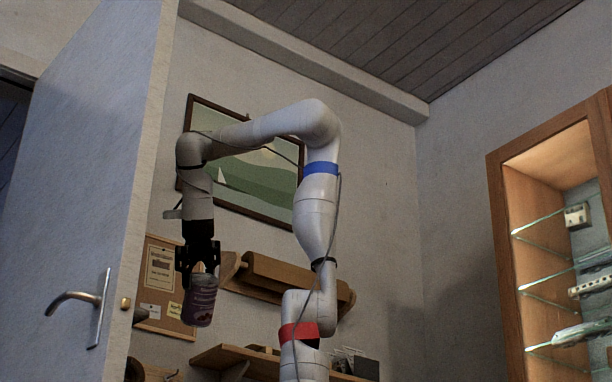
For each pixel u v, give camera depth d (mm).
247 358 2407
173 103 2864
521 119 3100
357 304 3003
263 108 3126
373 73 3440
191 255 1847
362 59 3360
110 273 1479
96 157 1782
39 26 2653
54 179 1993
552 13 3094
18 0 2645
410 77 3457
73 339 1516
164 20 1764
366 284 3073
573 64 2969
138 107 1669
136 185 1545
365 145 3402
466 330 2976
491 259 2989
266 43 3174
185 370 2462
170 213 1864
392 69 3413
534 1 3037
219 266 2696
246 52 3196
